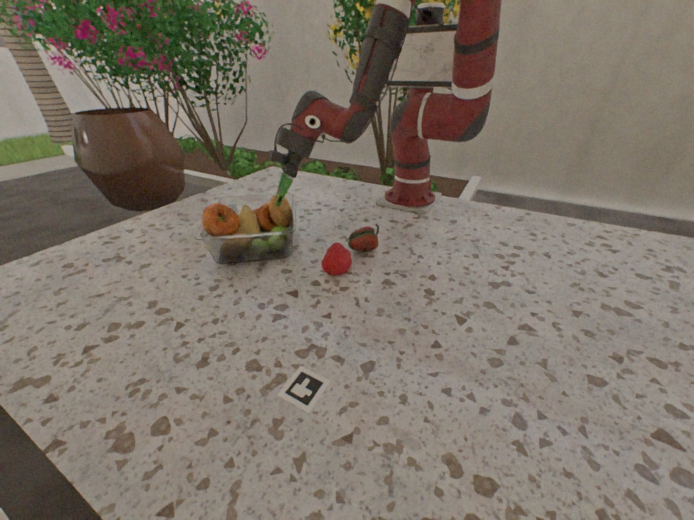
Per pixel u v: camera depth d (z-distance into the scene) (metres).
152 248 0.926
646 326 0.642
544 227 1.031
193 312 0.684
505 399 0.503
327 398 0.506
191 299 0.722
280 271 0.819
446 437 0.452
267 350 0.591
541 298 0.719
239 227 0.919
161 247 0.930
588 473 0.413
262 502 0.387
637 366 0.558
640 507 0.383
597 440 0.449
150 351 0.592
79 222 2.854
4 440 1.201
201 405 0.497
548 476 0.410
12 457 1.149
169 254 0.896
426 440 0.449
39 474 1.100
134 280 0.788
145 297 0.730
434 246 0.928
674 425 0.468
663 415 0.481
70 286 0.768
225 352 0.588
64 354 0.588
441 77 0.949
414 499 0.389
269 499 0.389
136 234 1.003
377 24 0.698
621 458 0.429
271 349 0.593
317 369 0.554
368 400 0.502
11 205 3.203
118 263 0.856
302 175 1.537
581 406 0.493
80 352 0.591
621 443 0.446
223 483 0.405
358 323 0.652
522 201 3.240
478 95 0.794
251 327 0.644
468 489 0.398
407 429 0.462
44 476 1.095
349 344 0.603
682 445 0.444
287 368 0.556
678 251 0.895
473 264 0.843
